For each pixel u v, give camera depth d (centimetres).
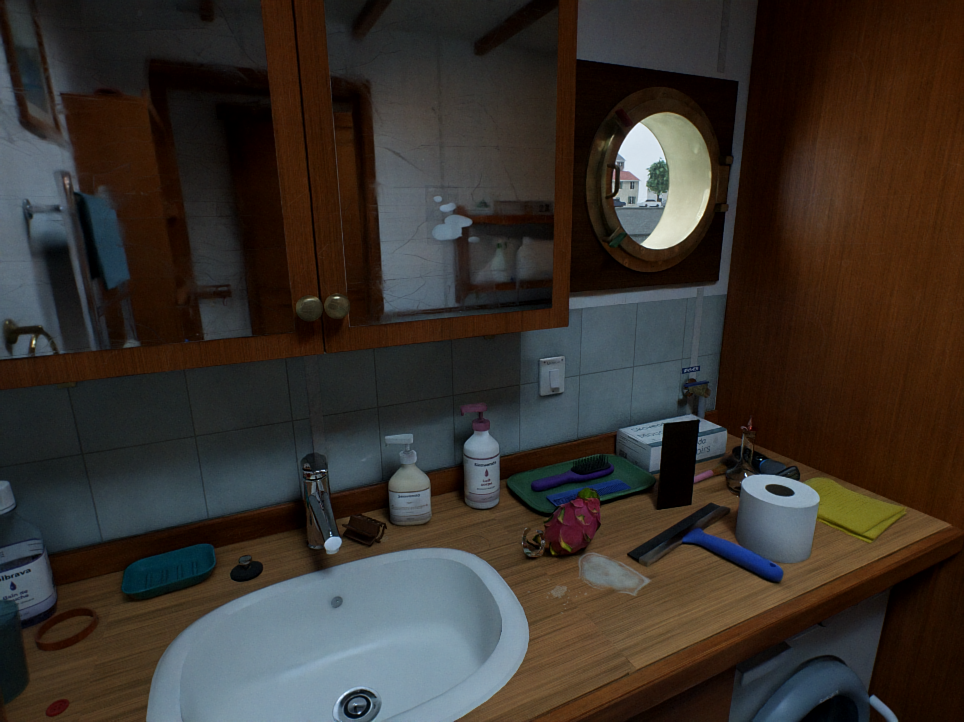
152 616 73.8
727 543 84.3
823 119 103.9
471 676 62.2
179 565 83.3
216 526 88.2
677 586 78.2
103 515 81.9
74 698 61.0
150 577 80.7
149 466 83.1
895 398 98.4
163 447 83.4
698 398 133.4
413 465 93.6
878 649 105.0
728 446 126.2
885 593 100.3
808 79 105.5
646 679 62.3
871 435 103.0
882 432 101.2
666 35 105.5
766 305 120.0
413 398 99.8
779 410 120.2
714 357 132.4
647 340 121.6
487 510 99.7
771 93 112.8
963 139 84.9
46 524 78.9
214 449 86.7
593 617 72.3
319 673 79.1
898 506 96.7
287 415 90.5
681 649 66.8
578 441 118.1
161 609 75.1
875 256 98.5
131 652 67.5
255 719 71.8
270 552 87.9
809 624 74.8
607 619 71.9
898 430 98.6
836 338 106.8
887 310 97.8
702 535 87.5
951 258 88.2
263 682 76.2
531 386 110.7
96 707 59.8
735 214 124.6
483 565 82.2
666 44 106.0
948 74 85.6
